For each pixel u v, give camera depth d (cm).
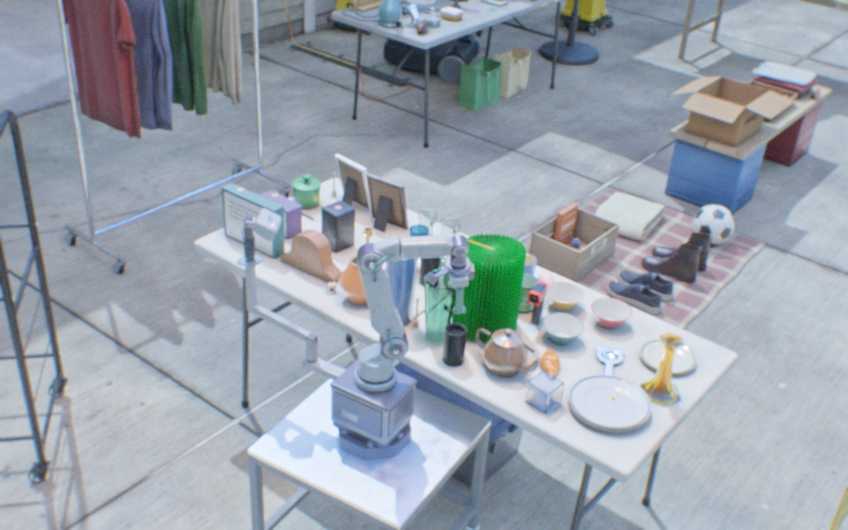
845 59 810.8
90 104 451.9
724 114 518.6
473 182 572.2
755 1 947.7
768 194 582.2
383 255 259.0
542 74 736.1
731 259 510.6
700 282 489.1
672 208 559.0
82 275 462.3
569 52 763.5
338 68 720.8
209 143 596.2
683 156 556.1
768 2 947.4
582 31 832.9
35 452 359.1
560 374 298.0
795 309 474.5
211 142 597.6
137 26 438.4
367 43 772.7
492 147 616.4
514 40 801.2
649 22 867.1
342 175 378.6
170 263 476.1
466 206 545.8
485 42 792.3
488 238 310.3
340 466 282.9
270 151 591.7
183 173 559.6
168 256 481.5
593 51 772.0
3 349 410.2
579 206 554.1
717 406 406.3
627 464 265.4
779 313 470.5
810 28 881.1
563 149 620.3
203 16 469.3
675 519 349.6
